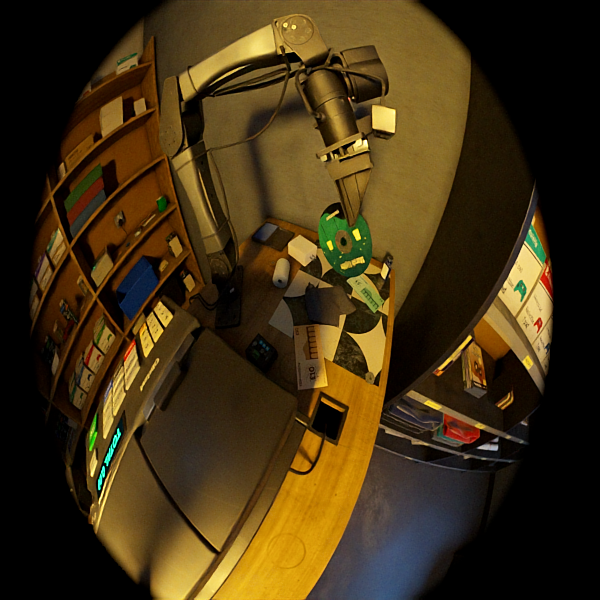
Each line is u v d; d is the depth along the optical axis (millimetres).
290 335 411
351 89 140
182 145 193
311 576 118
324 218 296
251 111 467
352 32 160
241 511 84
